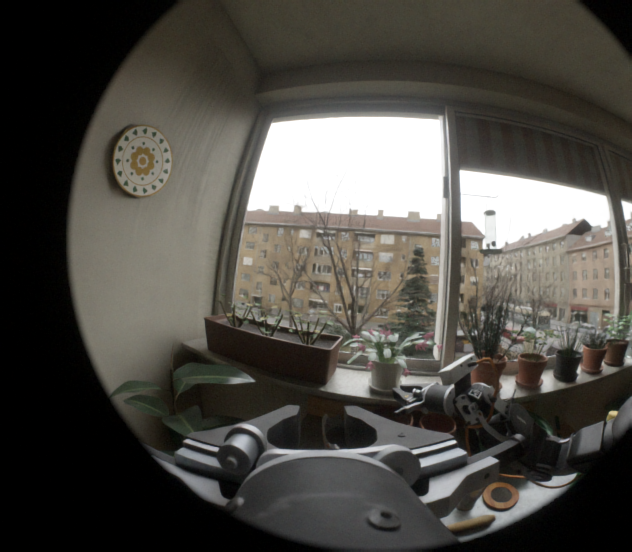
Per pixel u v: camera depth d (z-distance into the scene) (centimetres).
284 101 106.2
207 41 53.7
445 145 104.2
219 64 66.5
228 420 47.2
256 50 83.3
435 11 63.2
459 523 18.6
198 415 30.7
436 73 90.7
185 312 68.9
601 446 11.1
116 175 34.7
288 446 8.5
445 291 90.8
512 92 86.1
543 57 70.2
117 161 34.2
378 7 64.3
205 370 42.6
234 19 60.1
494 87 87.2
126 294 41.5
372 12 67.0
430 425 54.8
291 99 105.0
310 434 52.5
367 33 79.0
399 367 62.2
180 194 65.3
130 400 28.1
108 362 28.1
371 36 80.7
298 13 65.2
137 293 46.2
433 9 62.4
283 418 9.1
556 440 20.9
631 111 69.6
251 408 66.8
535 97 85.0
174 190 62.0
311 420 60.3
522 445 5.7
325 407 64.4
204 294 81.2
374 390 60.7
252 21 64.4
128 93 30.5
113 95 25.0
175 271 64.9
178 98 52.6
